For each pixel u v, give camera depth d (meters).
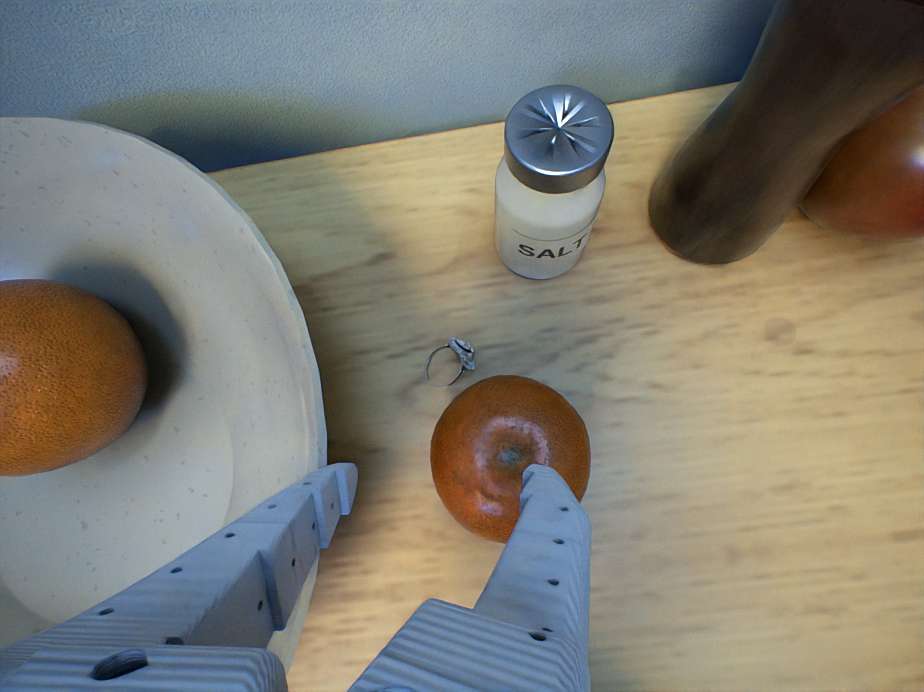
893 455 0.189
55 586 0.203
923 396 0.193
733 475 0.194
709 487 0.193
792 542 0.185
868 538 0.183
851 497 0.187
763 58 0.136
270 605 0.080
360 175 0.247
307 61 0.228
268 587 0.079
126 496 0.209
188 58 0.219
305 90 0.244
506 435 0.164
